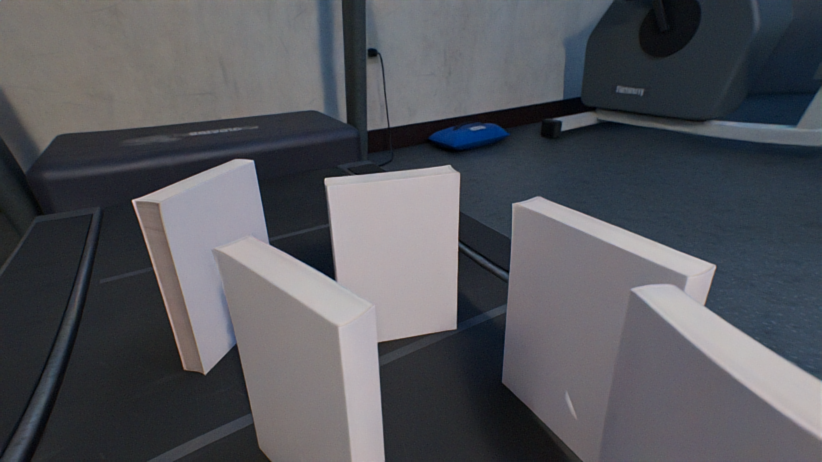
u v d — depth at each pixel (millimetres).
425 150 1836
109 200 869
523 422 372
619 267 268
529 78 2128
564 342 326
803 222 1089
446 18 1792
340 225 404
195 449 361
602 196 1281
